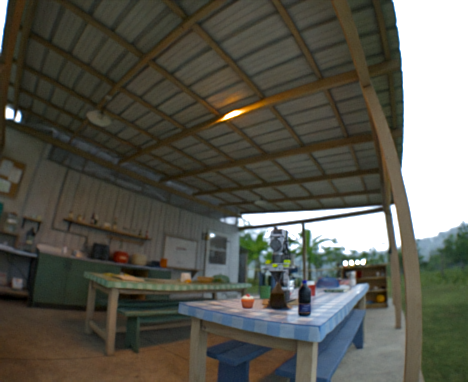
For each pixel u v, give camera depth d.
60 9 1.314
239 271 9.522
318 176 4.047
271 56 1.802
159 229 5.095
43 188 3.171
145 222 4.826
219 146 3.617
